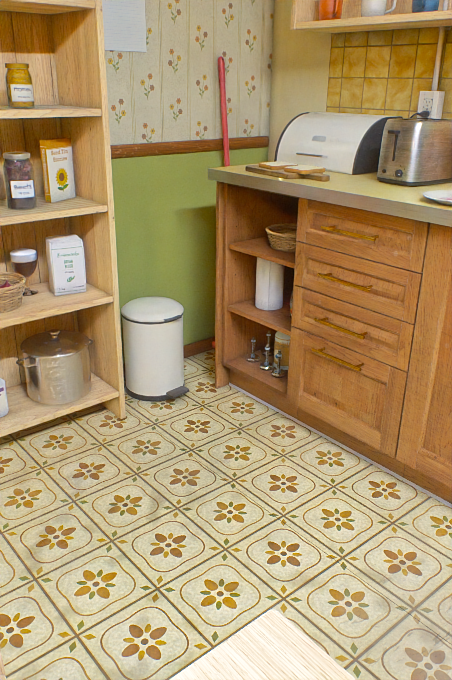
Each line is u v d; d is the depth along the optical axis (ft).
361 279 6.145
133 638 4.722
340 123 7.240
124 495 6.338
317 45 8.163
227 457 6.998
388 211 5.543
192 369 9.112
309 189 6.198
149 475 6.663
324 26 7.044
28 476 6.621
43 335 7.396
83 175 6.967
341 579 5.305
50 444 7.204
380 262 5.907
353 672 4.473
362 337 6.118
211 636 4.747
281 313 7.836
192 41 7.908
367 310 6.169
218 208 7.576
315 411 7.117
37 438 7.320
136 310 7.844
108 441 7.277
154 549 5.616
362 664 4.535
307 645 1.773
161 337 7.854
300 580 5.289
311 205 6.403
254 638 1.793
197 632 4.780
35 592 5.132
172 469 6.770
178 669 4.479
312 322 6.810
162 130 8.029
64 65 6.696
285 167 6.716
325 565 5.456
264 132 9.156
